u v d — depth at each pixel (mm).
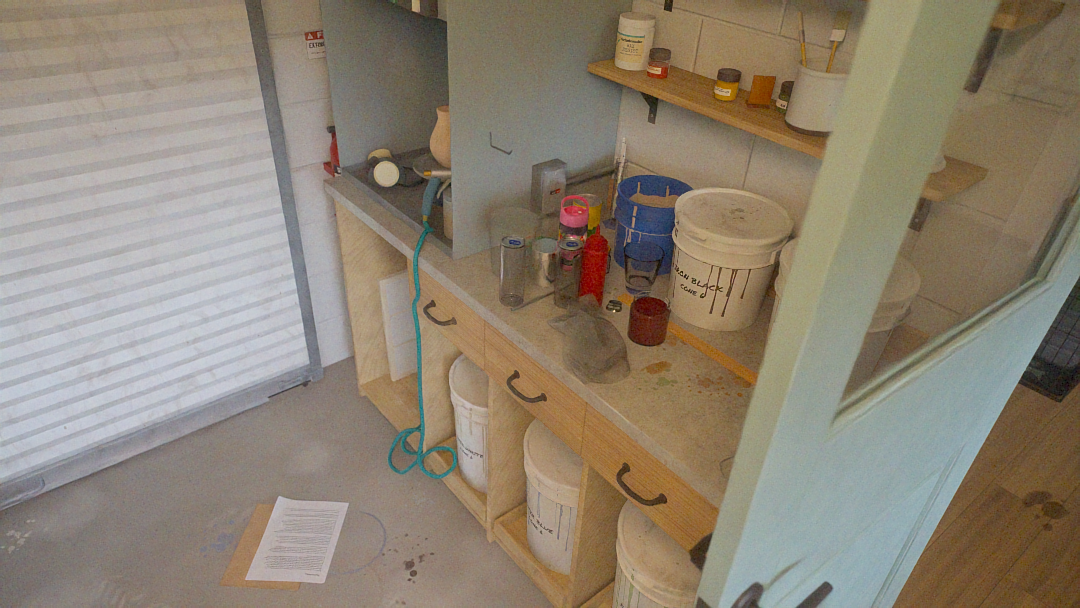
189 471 2292
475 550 2095
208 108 1996
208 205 2114
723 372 1466
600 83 1815
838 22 1359
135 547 2057
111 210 1960
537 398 1541
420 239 1792
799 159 1551
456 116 1578
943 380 1014
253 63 2008
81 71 1774
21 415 2061
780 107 1457
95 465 2274
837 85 1311
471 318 1696
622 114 1915
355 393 2628
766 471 751
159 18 1821
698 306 1566
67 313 2016
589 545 1736
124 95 1855
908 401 956
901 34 500
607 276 1753
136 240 2031
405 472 2270
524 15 1569
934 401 1040
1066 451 2569
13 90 1704
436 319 1764
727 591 870
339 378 2693
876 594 1599
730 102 1517
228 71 1977
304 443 2412
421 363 1964
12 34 1654
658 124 1828
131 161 1935
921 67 530
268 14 2022
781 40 1494
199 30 1892
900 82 522
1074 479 2459
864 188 570
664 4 1686
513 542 1991
